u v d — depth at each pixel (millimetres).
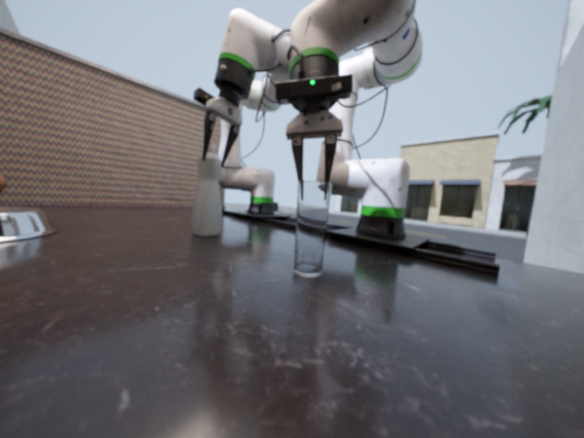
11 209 523
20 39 895
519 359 183
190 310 222
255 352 169
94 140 1108
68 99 1025
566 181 1599
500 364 175
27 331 175
